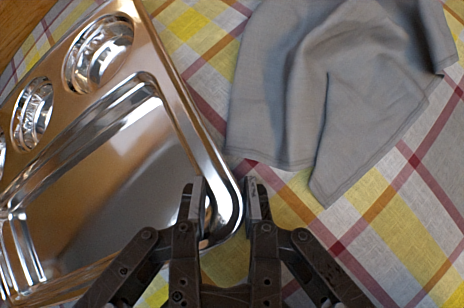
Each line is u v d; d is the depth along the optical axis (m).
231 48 0.181
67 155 0.187
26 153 0.171
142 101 0.184
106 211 0.176
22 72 0.244
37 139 0.210
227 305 0.070
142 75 0.158
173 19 0.198
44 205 0.193
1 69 0.259
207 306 0.070
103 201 0.178
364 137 0.144
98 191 0.181
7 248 0.181
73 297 0.134
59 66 0.179
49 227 0.187
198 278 0.079
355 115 0.144
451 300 0.111
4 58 0.251
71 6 0.245
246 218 0.122
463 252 0.117
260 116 0.158
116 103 0.169
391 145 0.144
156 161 0.175
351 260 0.138
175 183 0.169
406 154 0.142
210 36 0.187
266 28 0.159
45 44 0.242
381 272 0.131
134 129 0.183
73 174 0.190
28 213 0.197
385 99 0.150
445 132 0.137
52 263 0.180
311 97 0.142
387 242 0.134
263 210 0.117
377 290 0.129
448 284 0.115
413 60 0.149
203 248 0.124
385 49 0.153
